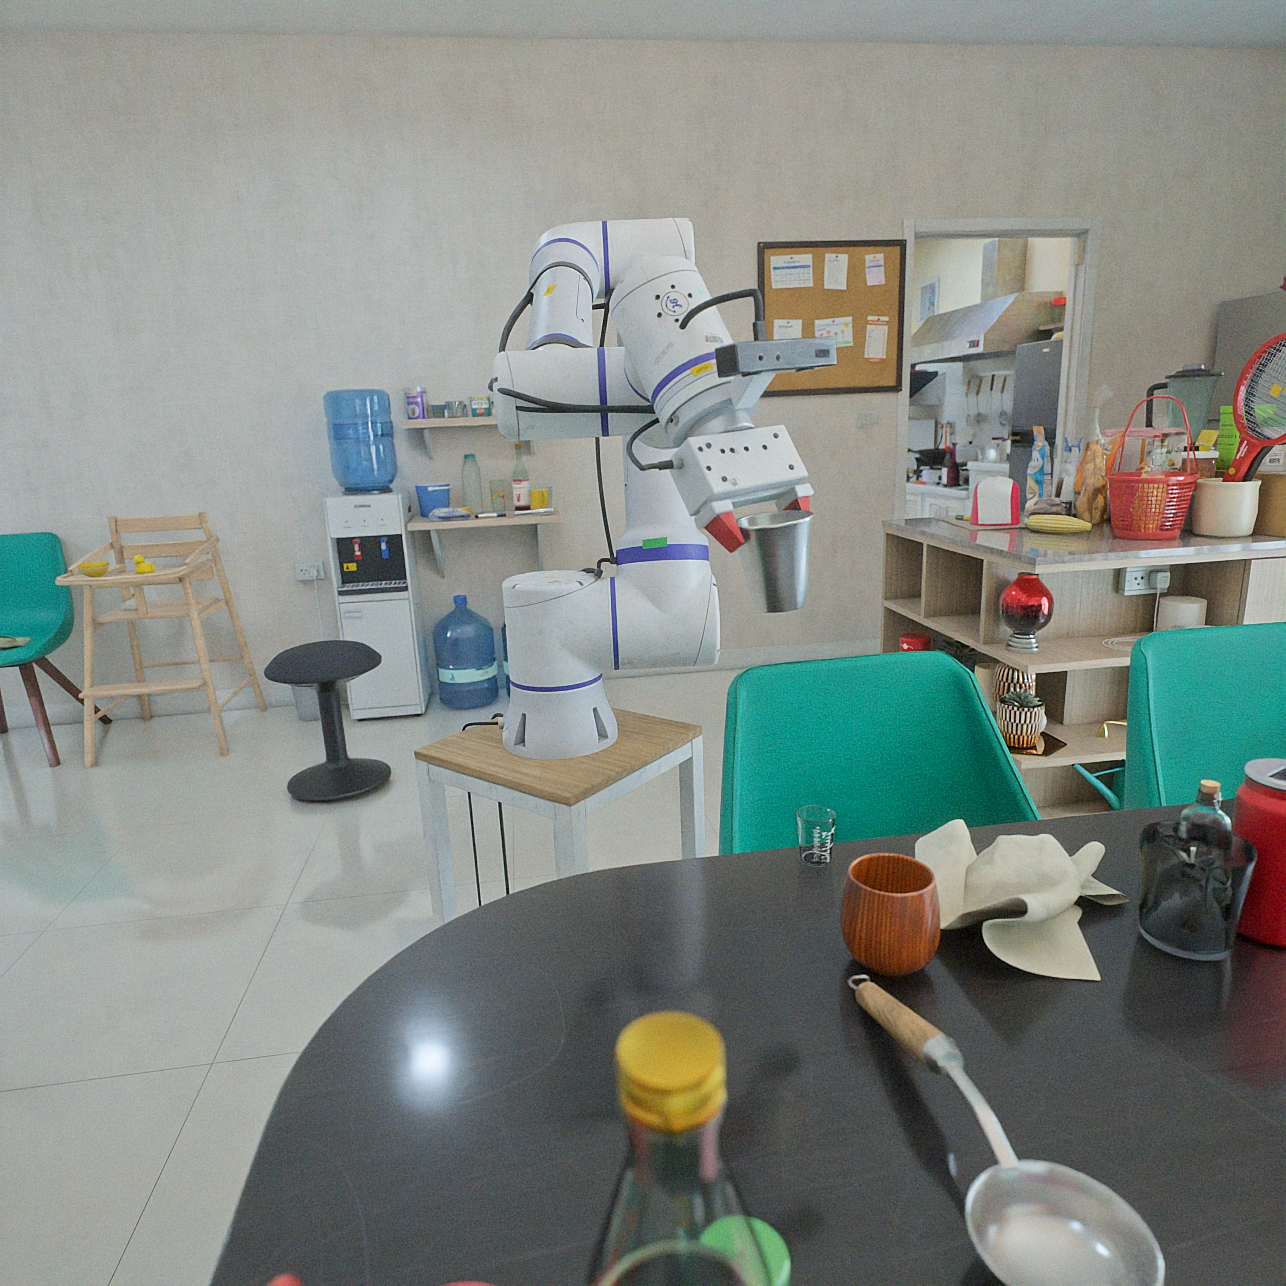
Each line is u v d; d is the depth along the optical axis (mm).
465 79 3499
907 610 2676
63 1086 1673
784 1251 401
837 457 4097
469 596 4004
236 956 2070
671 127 3651
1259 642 1311
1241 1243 473
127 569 3762
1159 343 4190
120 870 2514
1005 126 3845
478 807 2828
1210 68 3912
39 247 3427
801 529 807
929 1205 503
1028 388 4881
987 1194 483
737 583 4175
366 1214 514
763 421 4005
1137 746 1250
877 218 3861
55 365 3534
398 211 3579
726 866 895
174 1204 1403
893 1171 527
